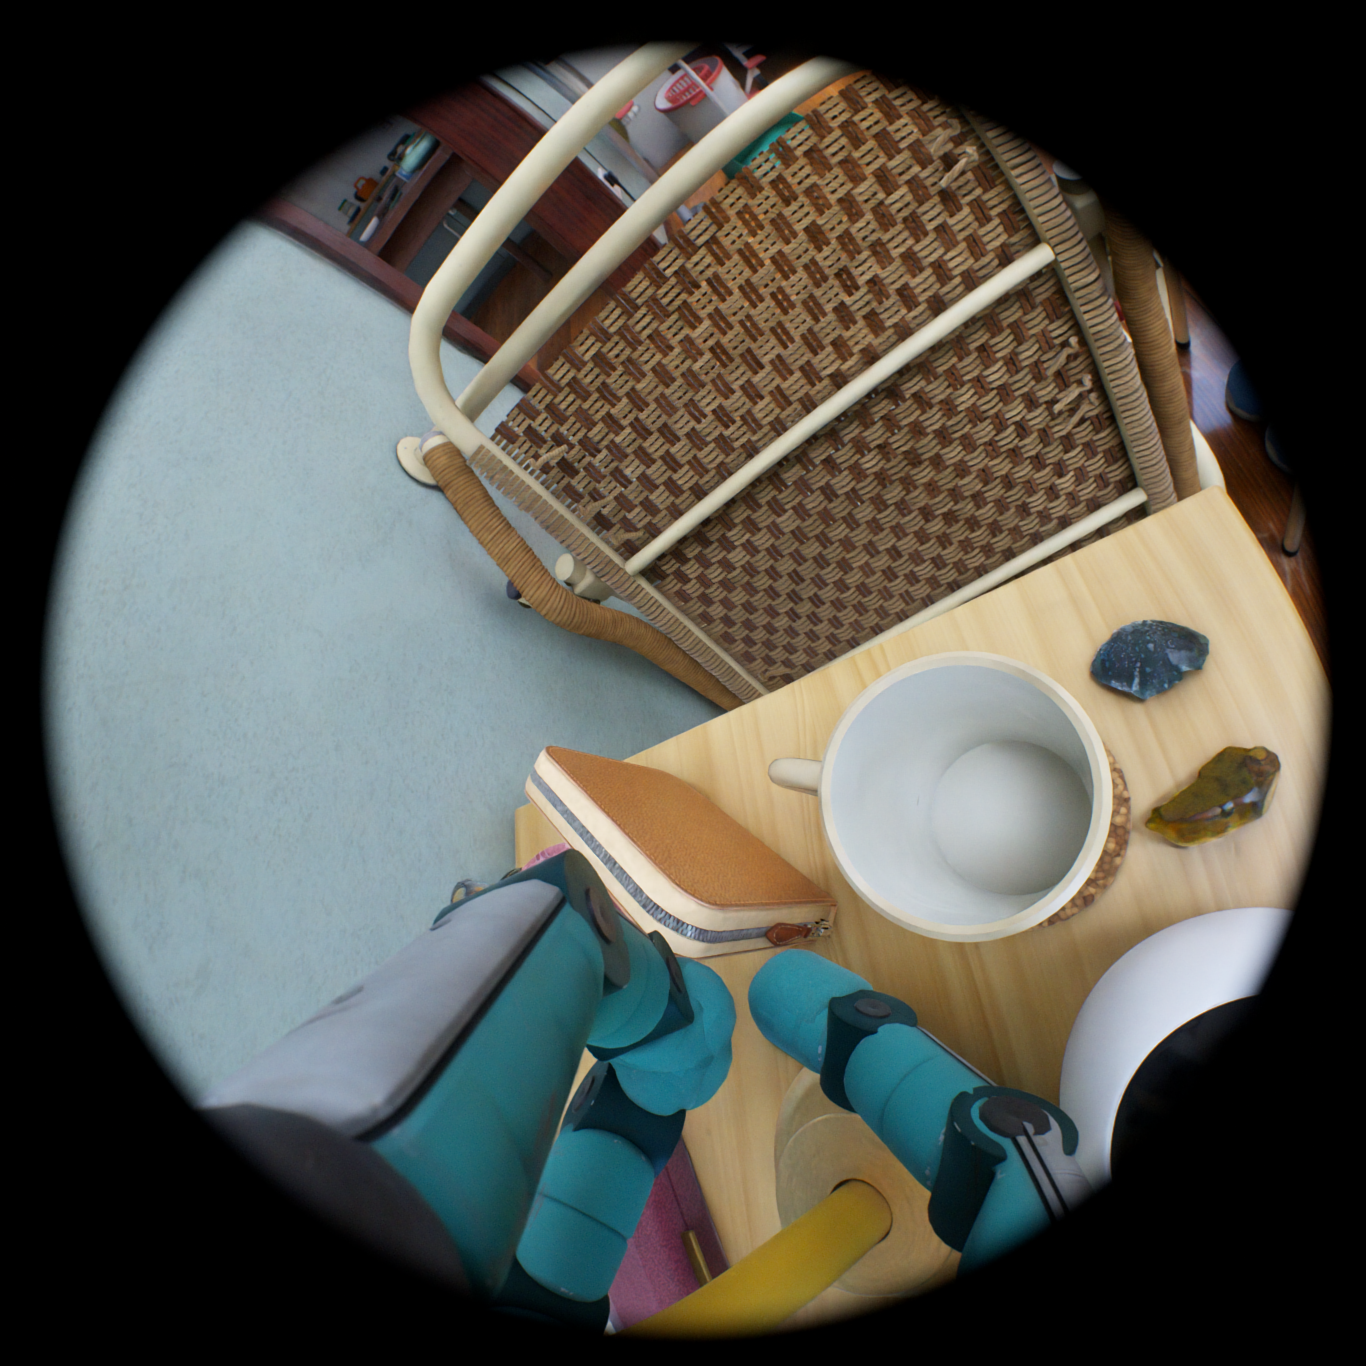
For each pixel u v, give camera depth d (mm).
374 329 514
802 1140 178
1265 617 171
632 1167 83
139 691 269
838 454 429
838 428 415
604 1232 75
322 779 335
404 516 463
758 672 602
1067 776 194
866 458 429
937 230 319
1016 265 316
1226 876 163
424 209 1374
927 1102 77
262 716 320
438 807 390
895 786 198
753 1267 118
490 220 311
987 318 354
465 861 389
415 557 457
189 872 259
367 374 486
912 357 361
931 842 214
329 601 382
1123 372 349
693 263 343
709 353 383
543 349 2220
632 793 255
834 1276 125
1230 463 648
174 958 238
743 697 599
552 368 394
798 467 439
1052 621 222
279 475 383
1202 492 194
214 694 302
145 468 304
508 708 473
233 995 253
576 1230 74
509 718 470
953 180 298
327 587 385
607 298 1973
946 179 289
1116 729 198
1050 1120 68
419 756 393
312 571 380
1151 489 412
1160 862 178
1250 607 175
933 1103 76
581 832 217
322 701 353
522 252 2296
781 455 415
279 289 434
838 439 420
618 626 512
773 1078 247
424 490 492
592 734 539
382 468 463
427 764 396
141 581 286
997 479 437
